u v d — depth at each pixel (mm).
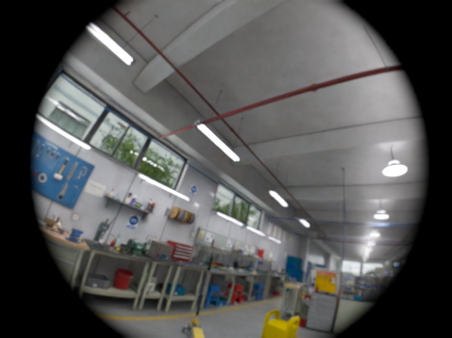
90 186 2533
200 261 3968
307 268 10201
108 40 1700
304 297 3430
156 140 3638
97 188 2613
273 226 7568
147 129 3418
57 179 2150
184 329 2100
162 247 2879
